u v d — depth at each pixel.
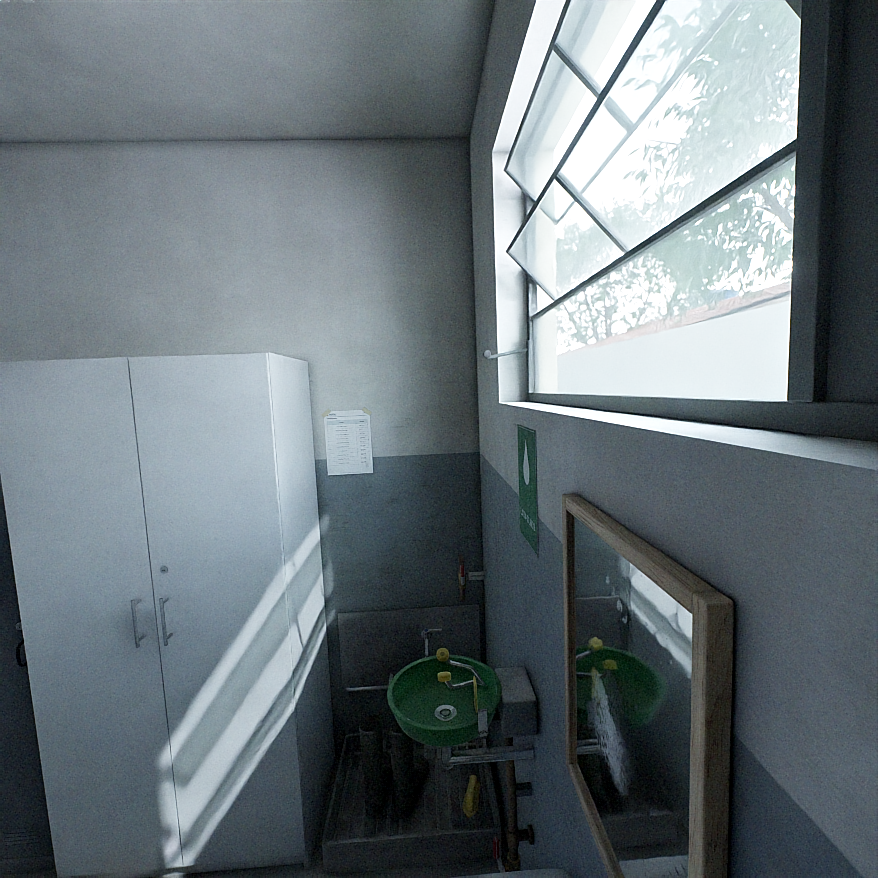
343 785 2.083
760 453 0.349
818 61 0.396
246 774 1.670
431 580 2.210
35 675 1.590
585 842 0.819
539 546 1.064
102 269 1.987
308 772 1.794
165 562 1.576
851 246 0.388
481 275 1.831
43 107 1.695
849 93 0.384
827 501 0.292
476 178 1.851
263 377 1.533
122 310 2.009
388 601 2.208
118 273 1.992
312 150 1.987
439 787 2.056
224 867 1.750
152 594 1.585
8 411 1.498
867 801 0.274
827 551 0.294
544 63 0.958
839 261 0.400
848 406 0.382
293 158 1.986
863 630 0.271
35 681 1.592
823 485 0.294
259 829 1.694
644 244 0.720
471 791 1.849
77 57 1.456
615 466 0.617
